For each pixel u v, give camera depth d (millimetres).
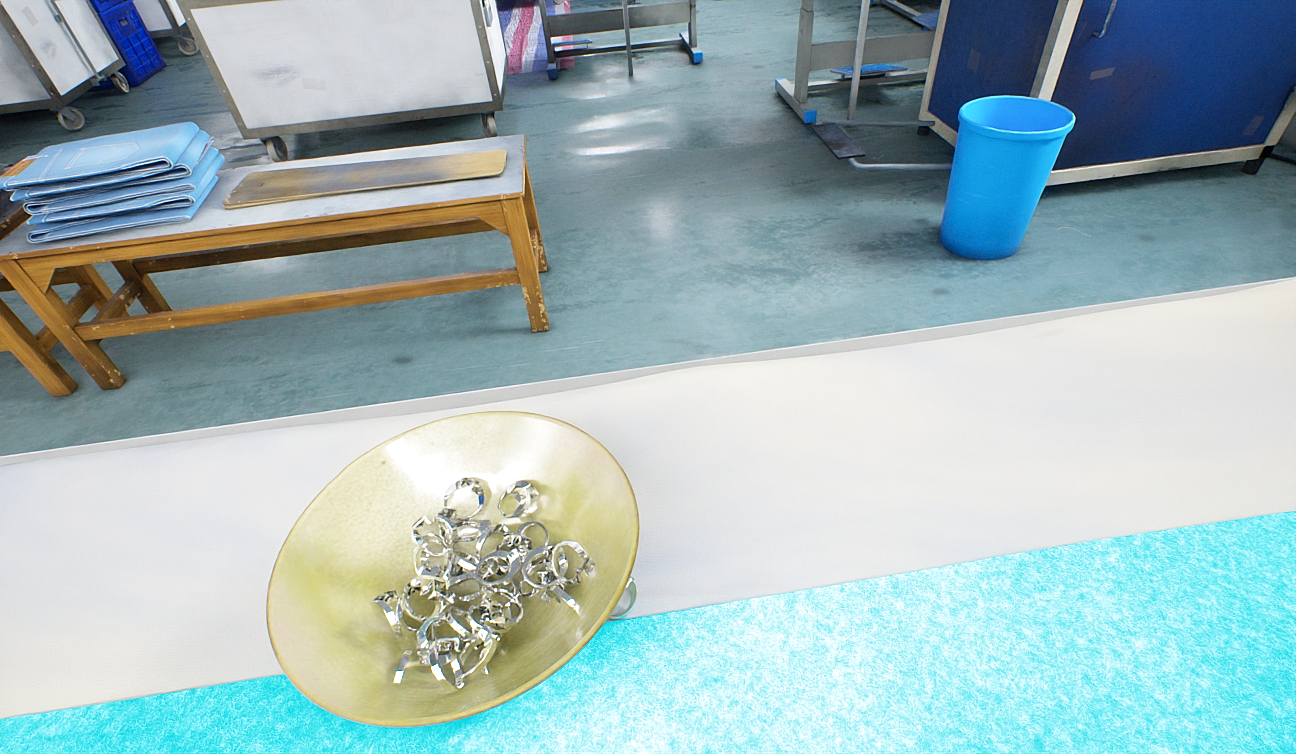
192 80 4290
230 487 405
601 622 269
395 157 1860
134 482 411
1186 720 274
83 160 1571
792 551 352
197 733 298
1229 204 2216
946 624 312
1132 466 379
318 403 1761
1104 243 2088
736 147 2861
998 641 305
